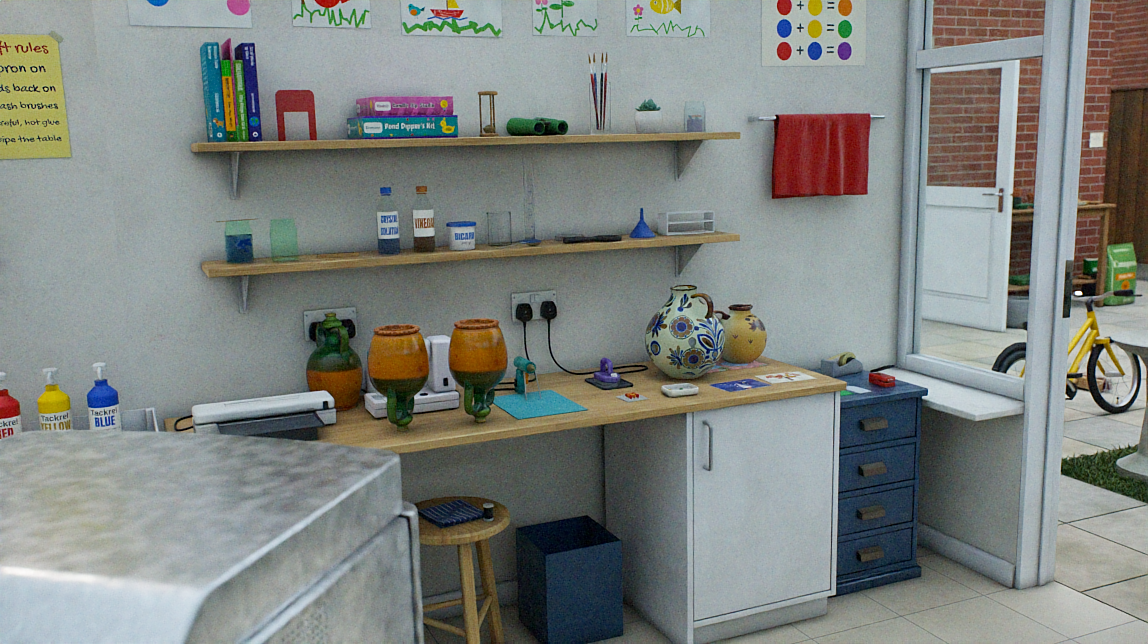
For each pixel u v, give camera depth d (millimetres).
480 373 2586
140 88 2671
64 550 1257
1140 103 9893
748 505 2968
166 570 1189
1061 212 3148
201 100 2734
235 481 1505
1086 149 8917
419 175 3000
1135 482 4296
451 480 3188
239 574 1194
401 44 2922
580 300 3270
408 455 3119
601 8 3147
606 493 3373
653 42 3234
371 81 2904
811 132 3435
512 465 3264
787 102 3466
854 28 3526
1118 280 8595
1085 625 3092
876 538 3371
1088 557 3577
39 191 2615
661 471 3004
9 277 2618
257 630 1239
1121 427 5122
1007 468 3339
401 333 2523
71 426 2592
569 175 3189
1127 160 10081
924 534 3702
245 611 1208
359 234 2957
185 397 2834
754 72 3397
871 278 3723
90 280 2694
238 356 2874
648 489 3091
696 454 2869
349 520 1451
